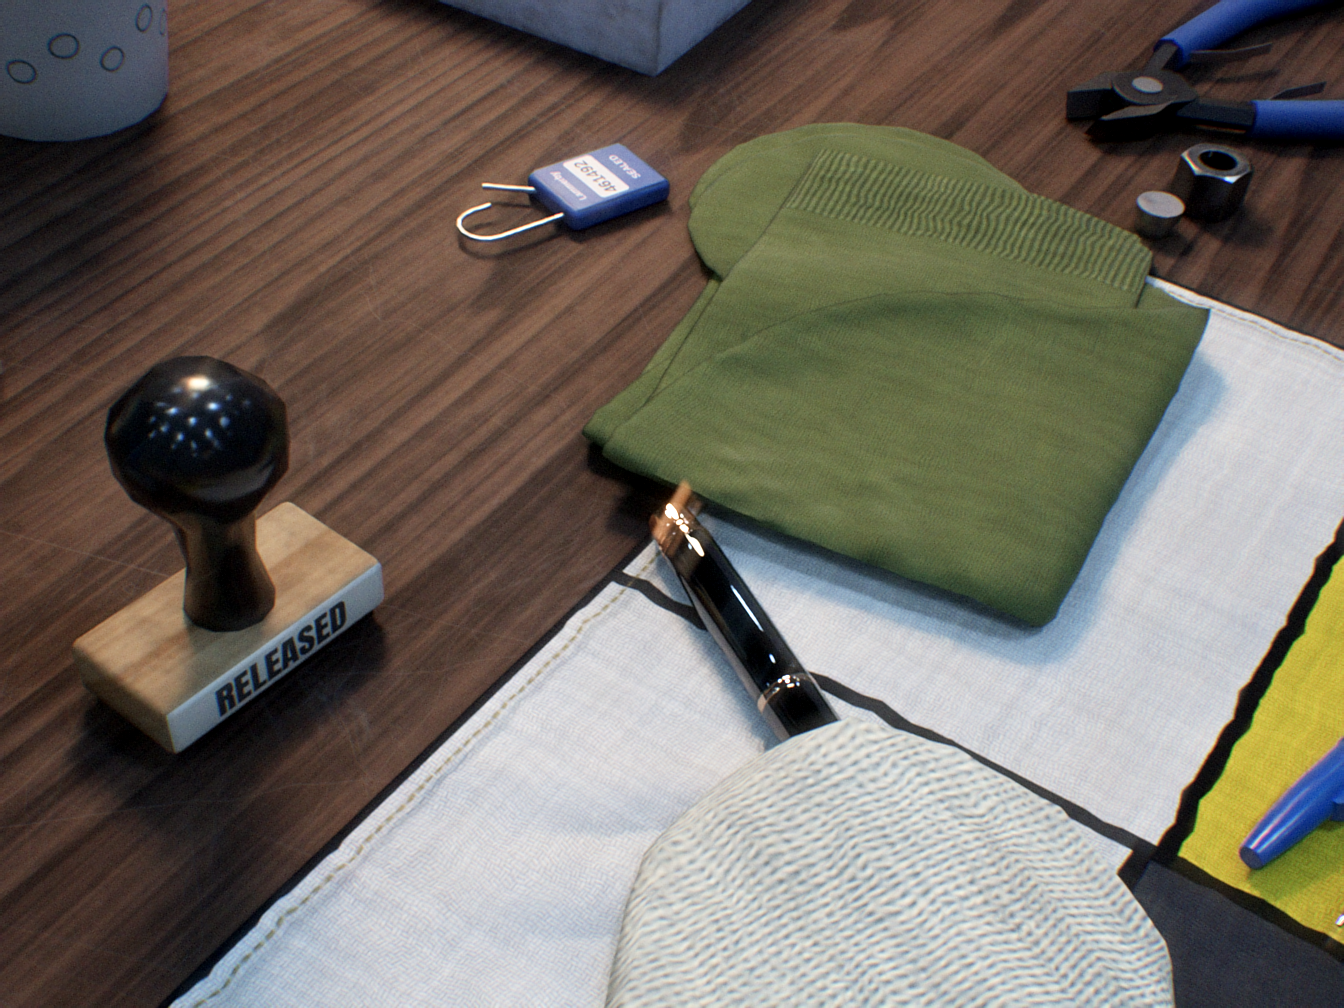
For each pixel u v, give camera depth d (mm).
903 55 534
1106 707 346
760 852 301
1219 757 338
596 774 326
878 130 497
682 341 421
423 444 391
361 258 441
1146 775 334
